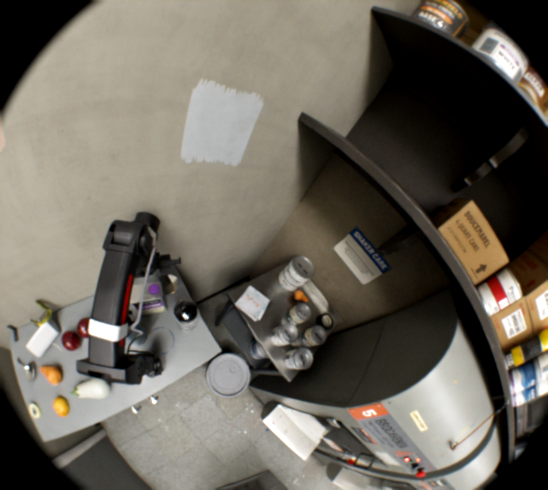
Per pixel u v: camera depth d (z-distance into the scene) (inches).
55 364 8.65
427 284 26.19
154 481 14.44
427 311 21.81
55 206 7.35
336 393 20.60
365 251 33.68
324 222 38.56
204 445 30.14
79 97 4.01
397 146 23.15
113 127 7.67
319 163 31.81
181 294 25.92
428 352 14.90
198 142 14.16
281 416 31.37
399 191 14.29
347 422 17.23
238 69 10.01
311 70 13.18
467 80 6.98
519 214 11.45
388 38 10.16
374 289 34.56
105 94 5.37
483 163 11.14
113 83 5.19
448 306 18.26
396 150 23.52
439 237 12.75
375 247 31.96
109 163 9.49
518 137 5.14
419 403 11.79
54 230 8.30
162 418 30.17
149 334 19.86
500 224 14.51
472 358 12.34
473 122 12.28
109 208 12.37
